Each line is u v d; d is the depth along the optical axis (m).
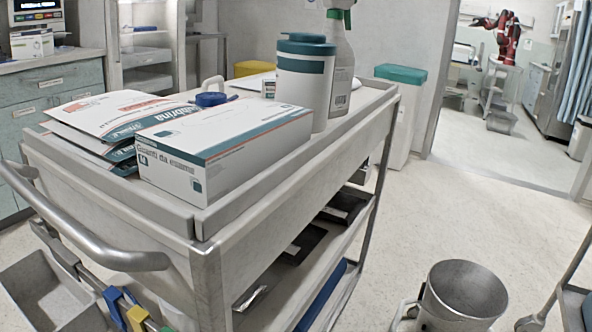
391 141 1.078
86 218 0.427
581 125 3.063
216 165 0.351
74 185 0.402
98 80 1.804
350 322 1.260
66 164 0.408
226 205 0.331
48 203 0.331
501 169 2.797
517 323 1.153
